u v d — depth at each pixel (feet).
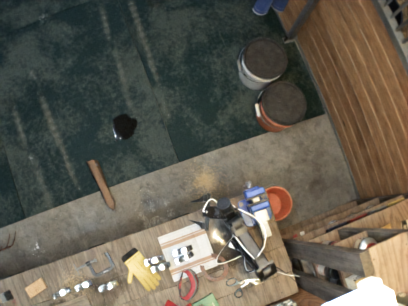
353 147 9.772
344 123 9.780
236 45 10.554
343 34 8.067
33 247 10.443
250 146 10.498
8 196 10.471
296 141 10.502
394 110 7.352
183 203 10.468
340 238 6.813
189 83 10.531
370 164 9.184
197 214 7.509
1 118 10.514
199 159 10.490
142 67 10.541
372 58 7.376
